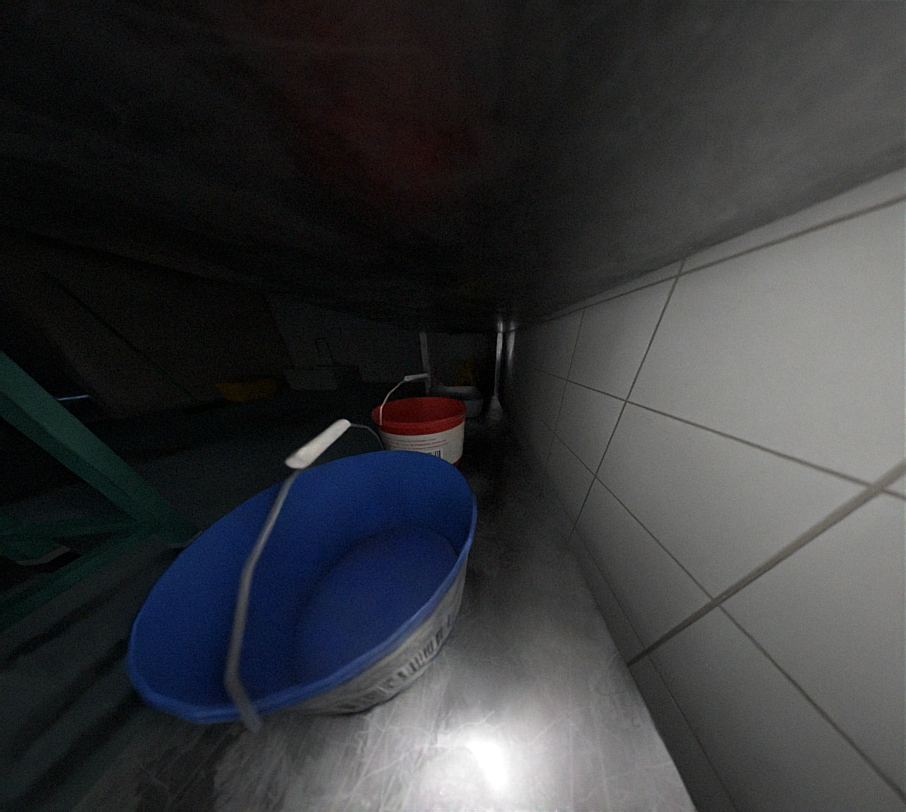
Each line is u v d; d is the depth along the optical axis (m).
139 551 0.546
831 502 0.129
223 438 1.214
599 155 0.098
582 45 0.062
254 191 0.122
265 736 0.196
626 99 0.076
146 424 1.425
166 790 0.172
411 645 0.161
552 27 0.059
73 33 0.060
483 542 0.390
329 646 0.252
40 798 0.248
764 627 0.158
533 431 0.750
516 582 0.324
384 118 0.082
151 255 0.209
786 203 0.130
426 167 0.105
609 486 0.336
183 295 1.826
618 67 0.067
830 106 0.078
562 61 0.066
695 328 0.207
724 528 0.183
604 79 0.070
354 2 0.055
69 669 0.347
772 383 0.154
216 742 0.193
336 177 0.111
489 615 0.284
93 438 0.379
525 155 0.098
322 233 0.167
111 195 0.125
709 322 0.195
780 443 0.150
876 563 0.114
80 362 1.346
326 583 0.319
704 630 0.199
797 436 0.142
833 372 0.128
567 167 0.105
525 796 0.170
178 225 0.156
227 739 0.194
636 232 0.164
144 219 0.149
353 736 0.196
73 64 0.067
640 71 0.068
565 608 0.292
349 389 2.601
